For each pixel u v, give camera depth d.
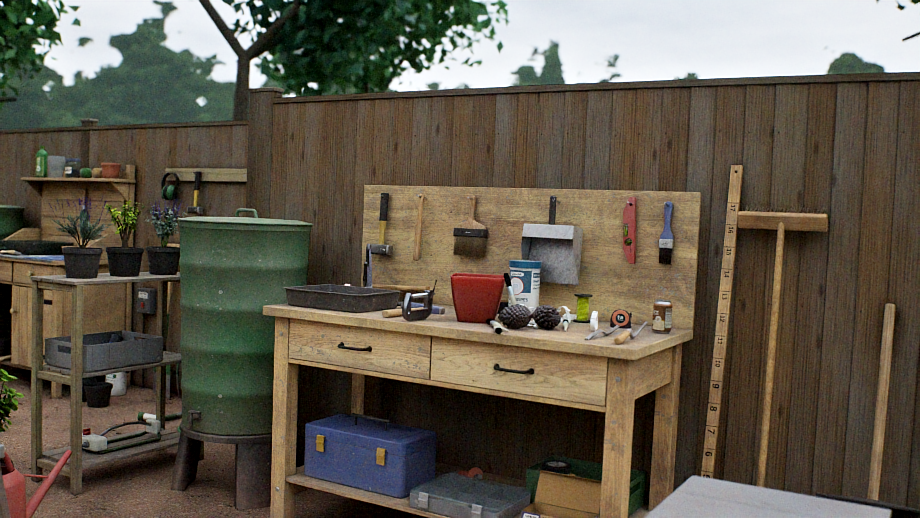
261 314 3.587
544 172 3.518
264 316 3.597
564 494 2.961
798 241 3.029
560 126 3.480
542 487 3.004
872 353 2.911
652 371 2.901
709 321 3.191
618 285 3.278
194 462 3.880
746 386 3.130
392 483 3.193
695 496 2.145
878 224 2.892
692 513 2.015
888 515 2.035
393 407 3.926
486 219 3.560
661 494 3.126
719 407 3.030
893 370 2.877
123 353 3.830
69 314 5.502
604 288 3.307
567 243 3.343
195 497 3.707
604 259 3.304
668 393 3.105
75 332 3.603
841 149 2.944
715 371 3.050
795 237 3.033
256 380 3.607
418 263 3.734
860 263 2.922
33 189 6.269
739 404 3.143
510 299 3.036
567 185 3.468
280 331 3.360
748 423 3.130
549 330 2.958
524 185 3.565
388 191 3.804
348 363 3.199
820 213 2.925
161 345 4.015
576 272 3.301
